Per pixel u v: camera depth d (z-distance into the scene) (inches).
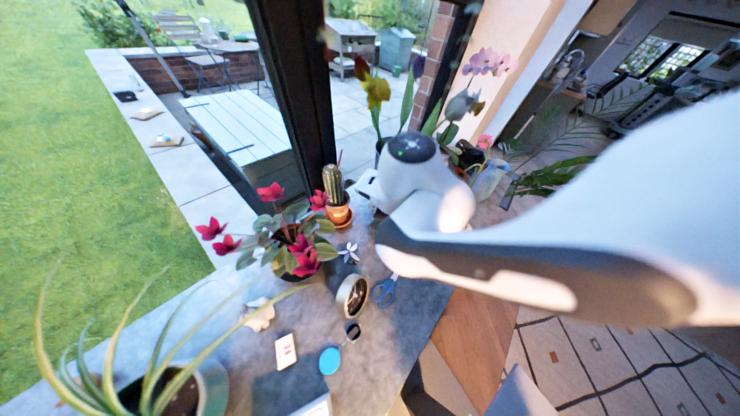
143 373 9.59
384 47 177.22
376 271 19.03
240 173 54.20
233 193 41.72
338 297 14.32
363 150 90.58
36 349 6.26
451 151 28.26
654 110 169.79
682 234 2.65
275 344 14.23
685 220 2.65
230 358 13.38
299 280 16.98
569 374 43.25
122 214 56.13
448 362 41.68
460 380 39.95
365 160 85.61
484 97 31.96
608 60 171.91
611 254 3.05
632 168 3.35
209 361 11.28
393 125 112.28
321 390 13.00
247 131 51.55
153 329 13.78
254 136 50.53
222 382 10.83
